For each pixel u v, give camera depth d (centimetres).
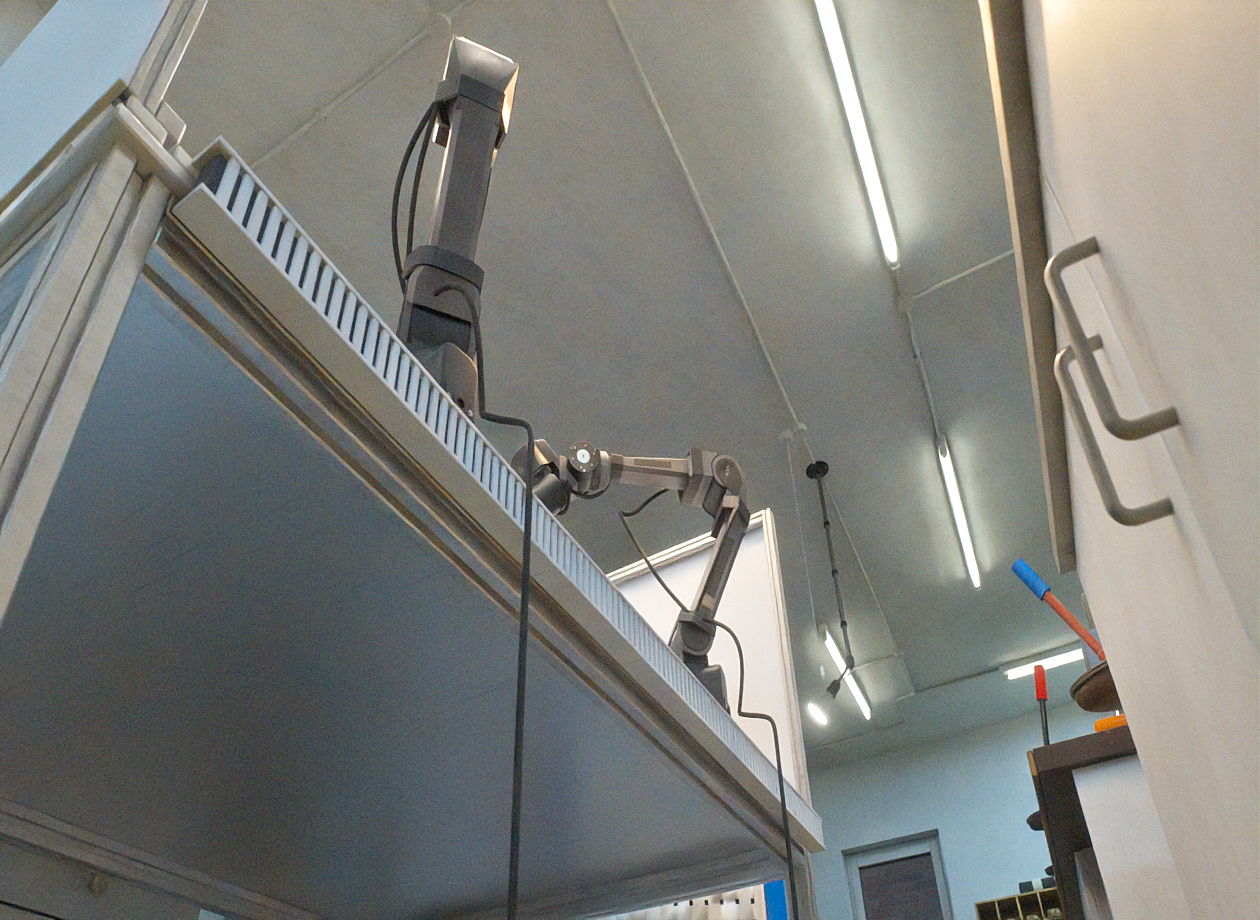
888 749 652.9
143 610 86.8
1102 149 45.5
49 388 42.0
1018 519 439.6
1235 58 27.5
